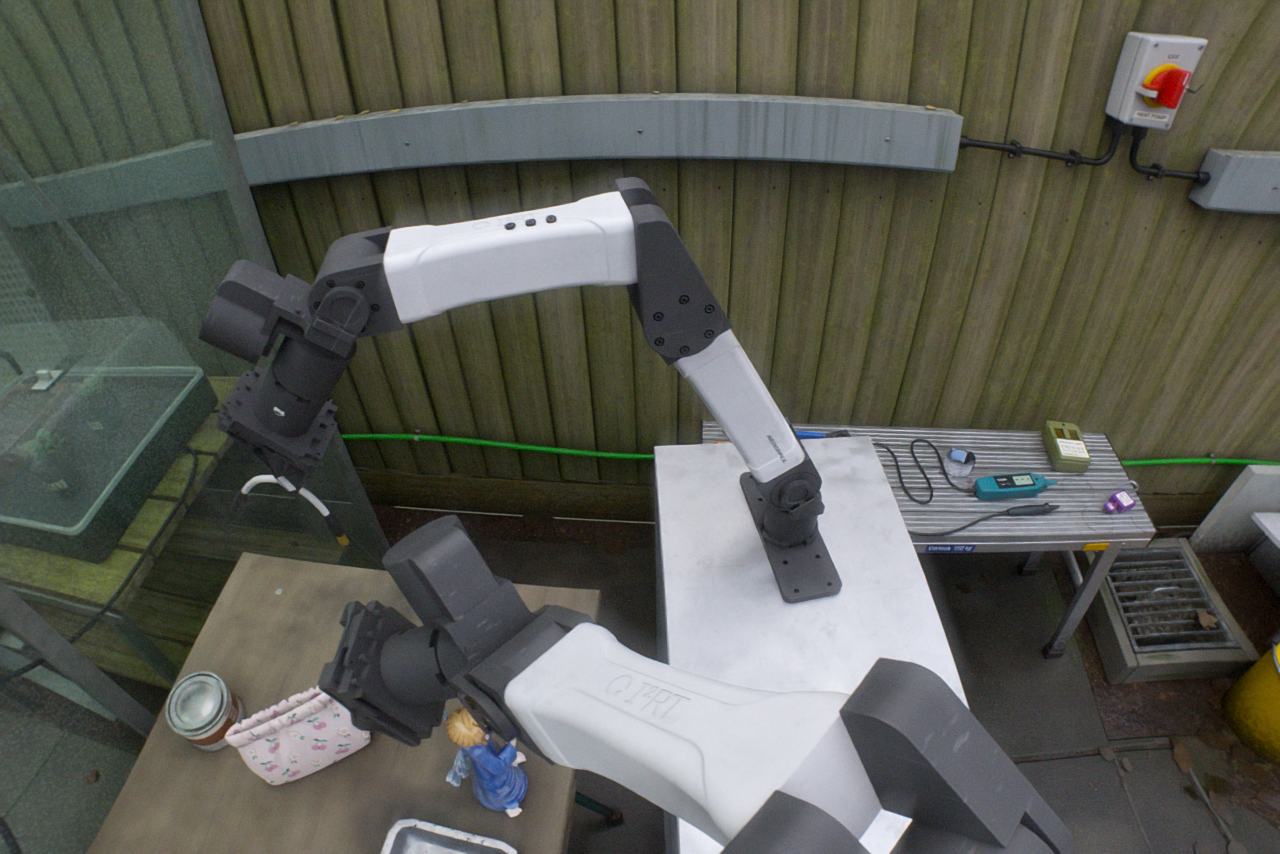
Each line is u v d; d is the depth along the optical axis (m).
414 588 0.390
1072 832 1.040
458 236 0.460
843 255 1.234
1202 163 0.957
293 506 1.921
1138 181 1.011
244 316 0.453
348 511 1.897
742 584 0.723
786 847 0.154
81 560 0.755
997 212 1.120
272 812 0.549
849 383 1.427
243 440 0.547
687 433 1.589
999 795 0.173
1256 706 1.078
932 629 0.654
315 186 1.247
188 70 1.086
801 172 1.137
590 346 1.455
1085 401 1.363
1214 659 1.182
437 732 0.627
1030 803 0.174
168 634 1.154
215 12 1.005
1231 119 0.898
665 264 0.466
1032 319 1.252
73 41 1.041
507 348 1.481
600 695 0.274
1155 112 0.856
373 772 0.591
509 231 0.460
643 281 0.472
